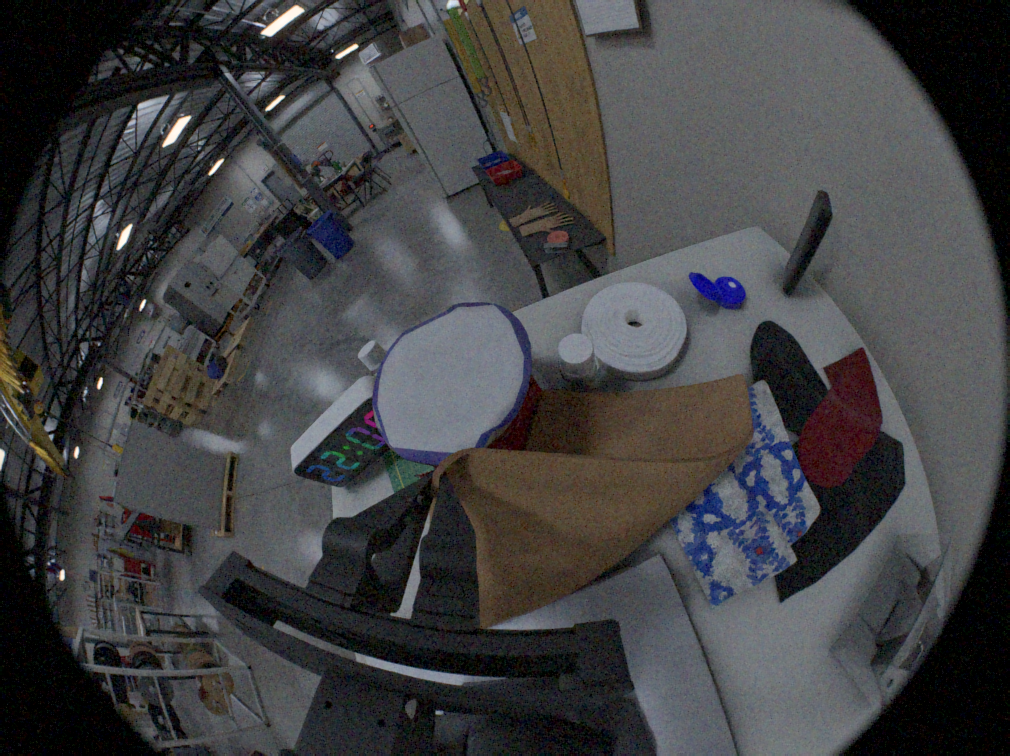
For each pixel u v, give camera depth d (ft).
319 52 10.030
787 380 0.554
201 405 9.762
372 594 0.244
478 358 0.653
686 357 0.812
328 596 0.197
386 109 18.797
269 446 6.073
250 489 5.657
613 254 3.411
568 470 0.461
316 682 2.587
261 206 21.825
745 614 0.388
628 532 0.474
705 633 0.413
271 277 14.666
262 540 4.681
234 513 5.530
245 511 5.363
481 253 6.321
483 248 6.398
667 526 0.616
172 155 5.207
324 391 6.072
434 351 0.713
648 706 0.326
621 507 0.457
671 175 1.522
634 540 0.495
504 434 0.660
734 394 0.572
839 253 0.549
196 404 9.695
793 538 0.398
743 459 0.595
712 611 0.441
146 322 20.832
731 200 1.110
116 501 1.961
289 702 2.247
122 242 5.420
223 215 19.906
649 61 0.883
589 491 0.460
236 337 11.120
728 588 0.443
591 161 2.525
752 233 0.912
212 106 6.067
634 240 2.693
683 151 1.244
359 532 0.264
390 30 11.430
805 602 0.301
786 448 0.537
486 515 0.521
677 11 0.408
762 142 0.652
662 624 0.460
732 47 0.376
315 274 10.047
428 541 0.267
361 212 12.254
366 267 8.309
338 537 0.254
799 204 0.657
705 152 1.071
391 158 18.628
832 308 0.614
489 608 0.497
